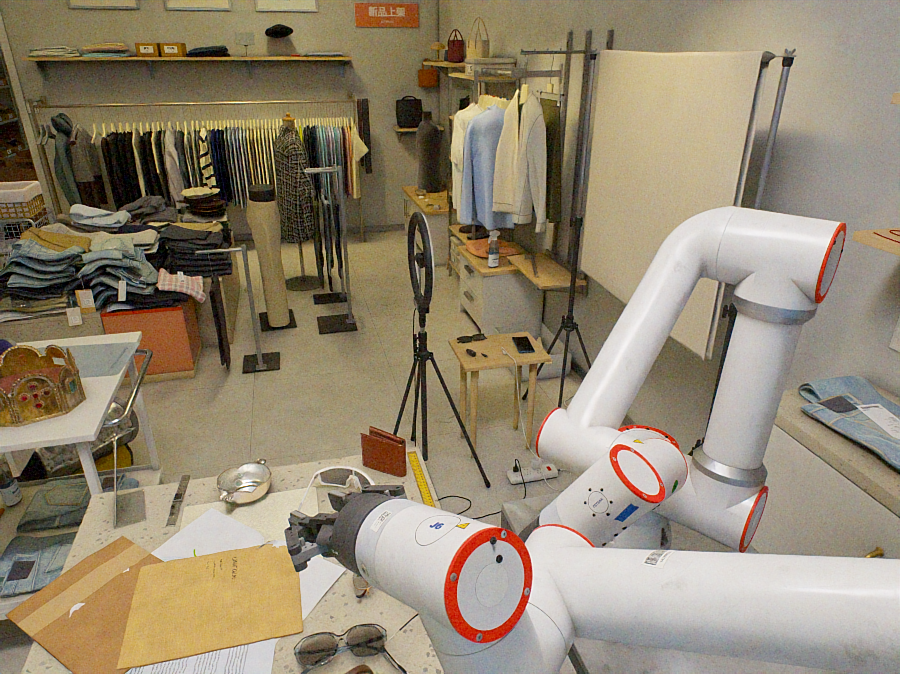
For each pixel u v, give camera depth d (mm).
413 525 488
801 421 1599
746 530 972
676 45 2489
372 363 3849
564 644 513
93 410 1795
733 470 975
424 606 449
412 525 488
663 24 2556
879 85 1670
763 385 932
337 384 3608
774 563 459
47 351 1895
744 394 945
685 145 2011
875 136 1697
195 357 3770
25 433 1688
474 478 2821
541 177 3180
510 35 4200
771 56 1625
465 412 3051
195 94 5670
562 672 1944
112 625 1025
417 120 6088
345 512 572
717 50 2263
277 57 5450
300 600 1071
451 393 3515
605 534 721
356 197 5878
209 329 4024
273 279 4132
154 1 5306
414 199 5759
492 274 3916
